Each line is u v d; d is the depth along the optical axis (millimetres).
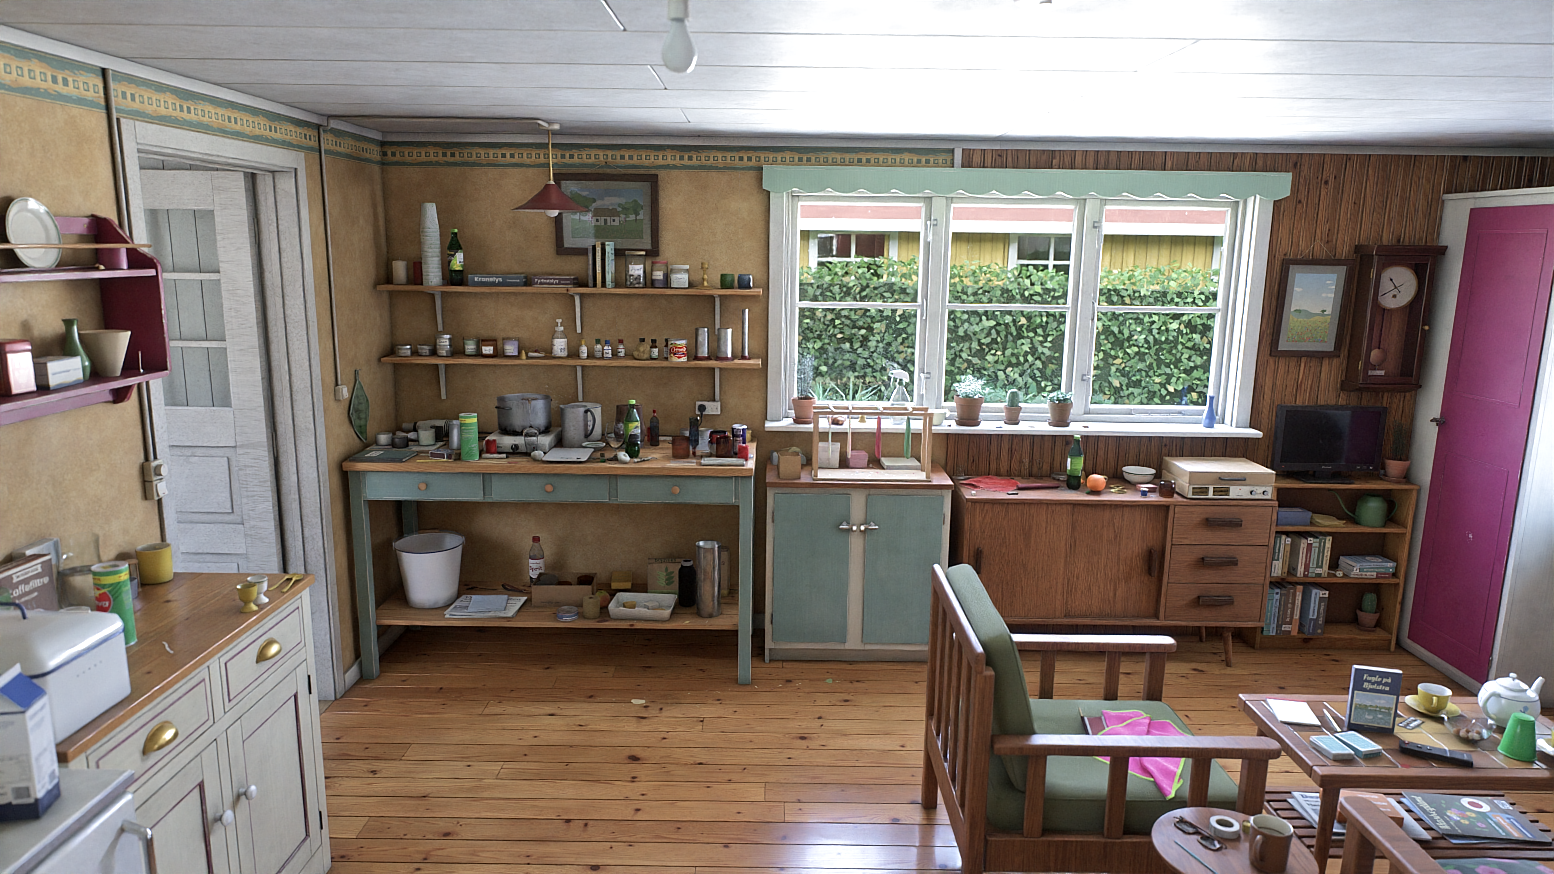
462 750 3455
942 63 2421
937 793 3123
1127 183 4106
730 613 4122
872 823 3055
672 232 4247
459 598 4207
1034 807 2441
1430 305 4278
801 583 4112
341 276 3822
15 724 1506
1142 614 4171
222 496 3612
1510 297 3801
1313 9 1827
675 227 4243
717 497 3840
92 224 2405
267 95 3130
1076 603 4162
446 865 2819
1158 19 1924
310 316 3546
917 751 3491
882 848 2927
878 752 3480
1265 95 2849
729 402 4389
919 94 2923
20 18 2054
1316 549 4351
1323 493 4429
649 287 4234
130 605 2173
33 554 2182
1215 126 3581
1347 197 4199
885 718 3731
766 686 3986
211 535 3635
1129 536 4105
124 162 2525
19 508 2200
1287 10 1838
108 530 2497
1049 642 3013
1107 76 2570
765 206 4225
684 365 4158
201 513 3632
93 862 1594
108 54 2455
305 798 2648
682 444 4217
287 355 3550
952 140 4156
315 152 3590
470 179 4206
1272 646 4433
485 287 4097
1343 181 4192
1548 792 3282
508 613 4055
